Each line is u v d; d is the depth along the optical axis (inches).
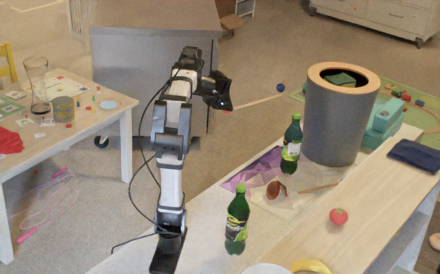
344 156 77.57
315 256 49.85
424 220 68.44
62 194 117.83
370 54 195.64
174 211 58.67
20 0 218.71
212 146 137.80
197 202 69.84
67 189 119.39
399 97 165.75
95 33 117.11
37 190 118.41
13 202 114.54
